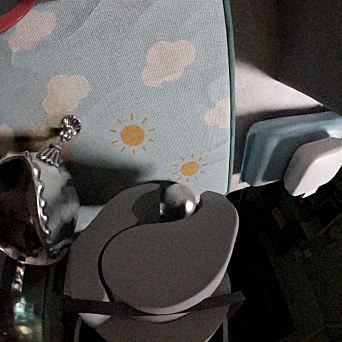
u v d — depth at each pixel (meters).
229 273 6.967
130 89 0.108
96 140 0.131
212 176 0.194
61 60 0.080
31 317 1.608
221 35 0.089
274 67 0.136
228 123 0.145
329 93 0.084
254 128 0.172
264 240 2.739
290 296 1.882
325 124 0.155
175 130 0.141
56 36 0.067
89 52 0.082
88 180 0.161
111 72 0.096
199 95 0.121
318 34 0.065
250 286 5.641
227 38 0.091
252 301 5.560
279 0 0.076
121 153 0.146
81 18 0.064
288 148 0.164
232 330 4.996
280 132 0.155
